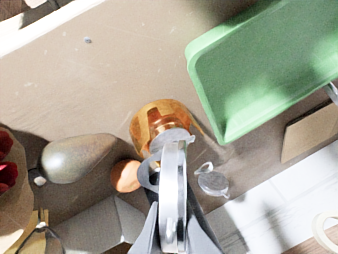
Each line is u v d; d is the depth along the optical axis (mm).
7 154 260
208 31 300
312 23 366
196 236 114
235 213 809
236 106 442
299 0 324
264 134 577
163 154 140
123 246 581
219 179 550
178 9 271
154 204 143
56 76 269
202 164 560
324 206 736
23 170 274
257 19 269
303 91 437
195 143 484
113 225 451
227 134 446
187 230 124
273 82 435
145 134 320
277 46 372
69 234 470
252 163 675
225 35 268
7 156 285
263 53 371
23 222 244
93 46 262
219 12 294
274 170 793
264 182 840
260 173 759
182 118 409
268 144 627
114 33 261
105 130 359
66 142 304
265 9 265
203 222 423
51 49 246
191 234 116
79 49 258
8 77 248
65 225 485
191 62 276
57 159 286
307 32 376
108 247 428
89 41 256
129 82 315
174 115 371
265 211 783
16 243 381
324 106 567
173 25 282
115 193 497
